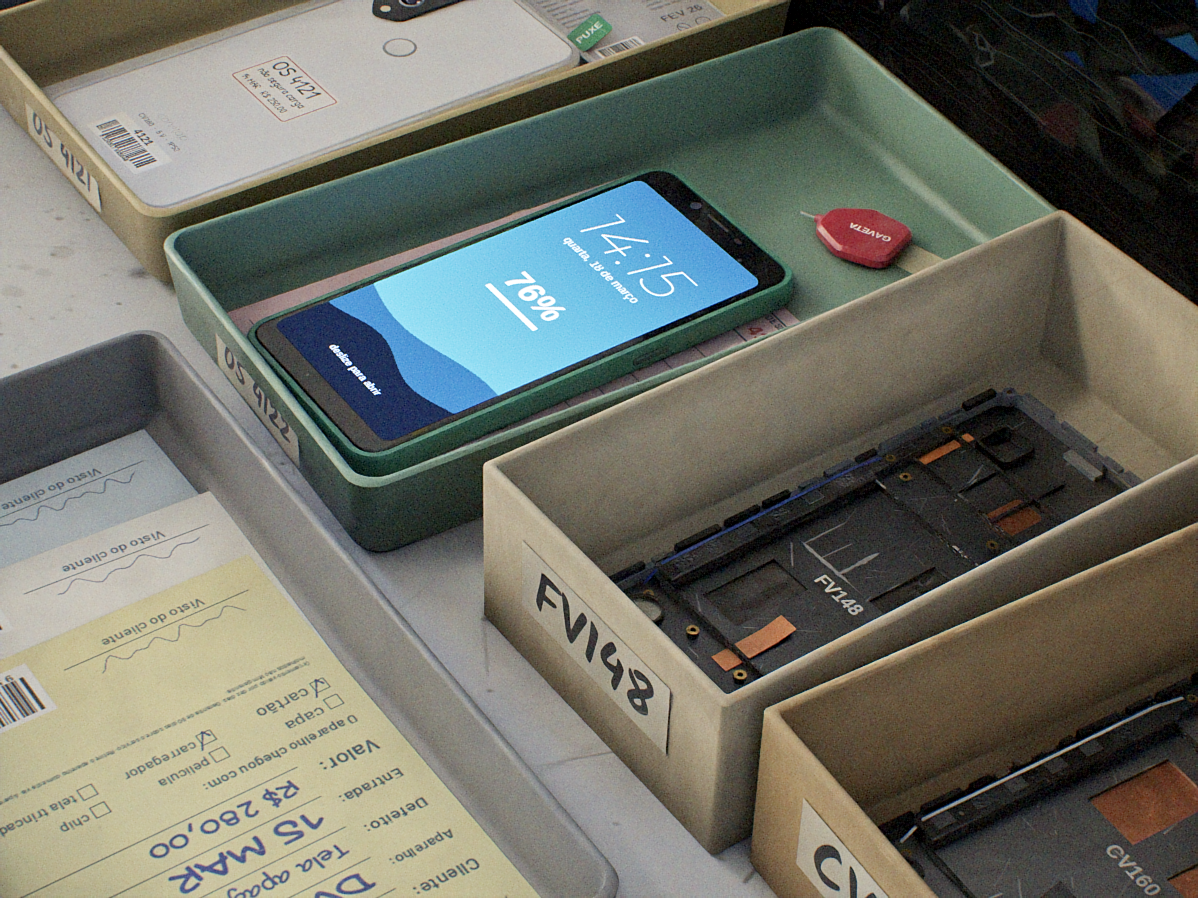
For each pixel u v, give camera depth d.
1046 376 0.764
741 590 0.691
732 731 0.605
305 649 0.672
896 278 0.795
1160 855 0.627
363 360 0.745
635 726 0.639
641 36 0.883
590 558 0.700
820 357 0.710
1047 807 0.637
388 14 0.877
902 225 0.807
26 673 0.663
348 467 0.687
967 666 0.626
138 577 0.690
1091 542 0.654
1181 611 0.663
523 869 0.620
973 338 0.748
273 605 0.683
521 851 0.621
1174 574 0.651
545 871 0.614
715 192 0.825
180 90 0.843
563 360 0.746
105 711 0.655
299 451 0.715
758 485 0.726
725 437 0.705
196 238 0.763
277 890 0.614
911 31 0.831
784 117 0.855
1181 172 0.745
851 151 0.843
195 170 0.811
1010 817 0.634
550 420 0.703
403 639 0.644
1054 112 0.784
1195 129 0.734
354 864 0.621
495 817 0.628
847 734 0.616
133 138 0.822
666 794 0.639
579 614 0.641
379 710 0.657
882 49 0.850
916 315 0.725
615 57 0.833
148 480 0.719
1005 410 0.746
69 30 0.858
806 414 0.721
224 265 0.772
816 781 0.585
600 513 0.691
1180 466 0.662
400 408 0.730
